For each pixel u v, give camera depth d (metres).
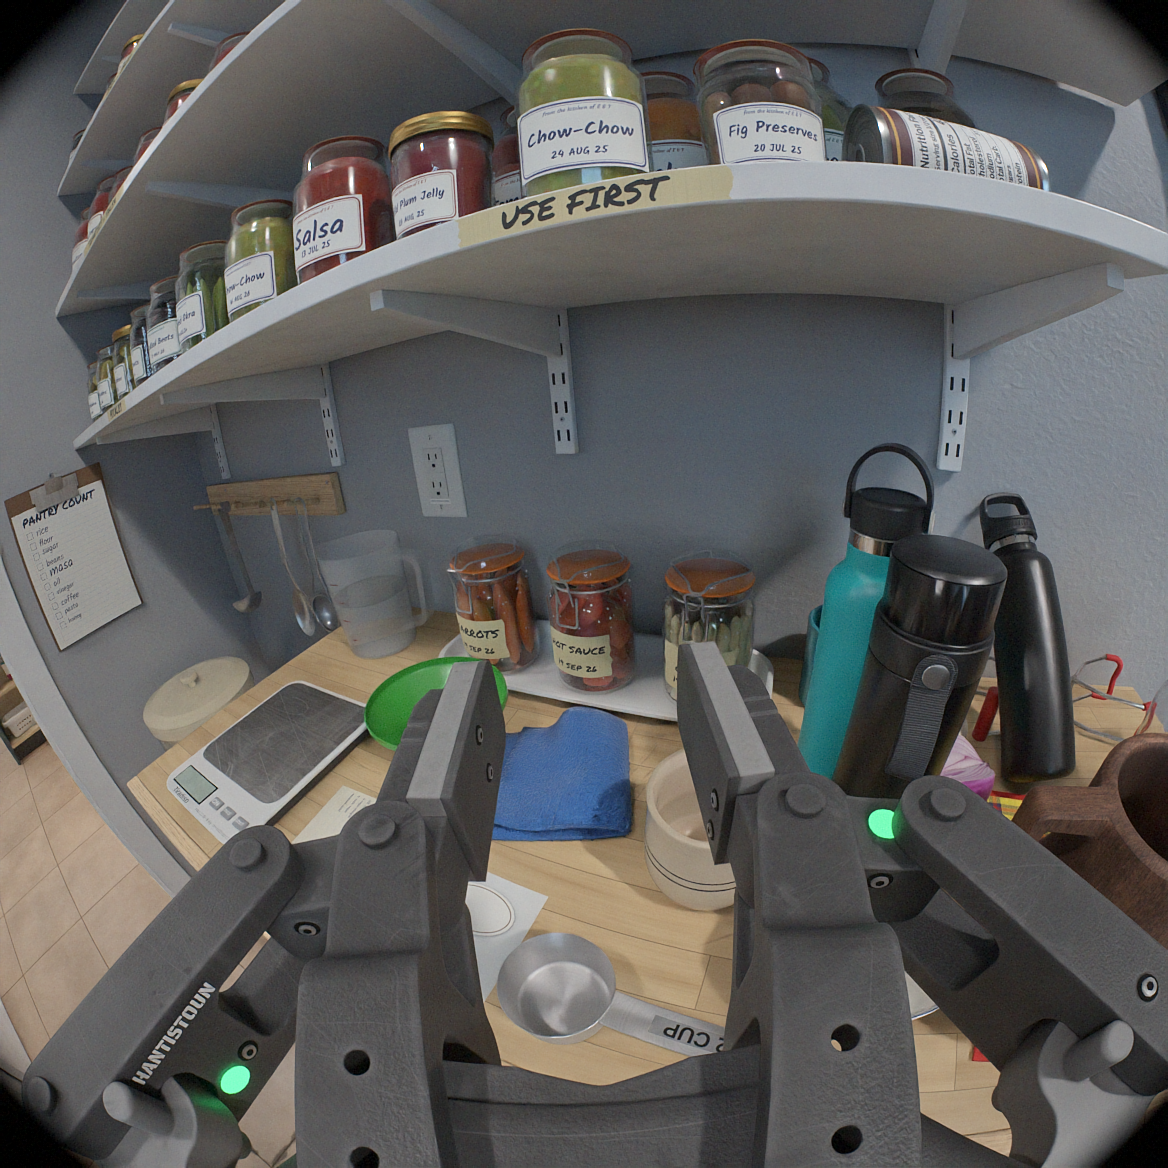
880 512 0.258
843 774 0.267
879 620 0.228
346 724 0.458
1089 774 0.288
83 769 0.601
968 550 0.207
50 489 0.534
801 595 0.512
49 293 0.434
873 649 0.234
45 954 0.562
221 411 0.772
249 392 0.513
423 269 0.227
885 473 0.424
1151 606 0.326
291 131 0.326
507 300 0.373
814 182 0.139
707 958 0.248
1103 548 0.341
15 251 0.322
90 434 0.507
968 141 0.137
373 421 0.634
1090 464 0.321
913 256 0.199
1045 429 0.333
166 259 0.512
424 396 0.586
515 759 0.417
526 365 0.519
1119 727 0.320
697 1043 0.173
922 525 0.256
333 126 0.347
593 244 0.220
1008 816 0.283
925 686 0.202
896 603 0.214
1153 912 0.075
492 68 0.281
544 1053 0.196
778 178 0.143
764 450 0.464
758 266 0.274
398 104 0.341
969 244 0.154
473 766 0.073
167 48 0.209
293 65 0.217
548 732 0.445
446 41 0.229
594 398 0.508
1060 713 0.273
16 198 0.265
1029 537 0.335
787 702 0.476
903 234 0.165
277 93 0.249
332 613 0.786
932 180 0.119
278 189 0.453
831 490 0.454
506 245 0.206
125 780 0.703
